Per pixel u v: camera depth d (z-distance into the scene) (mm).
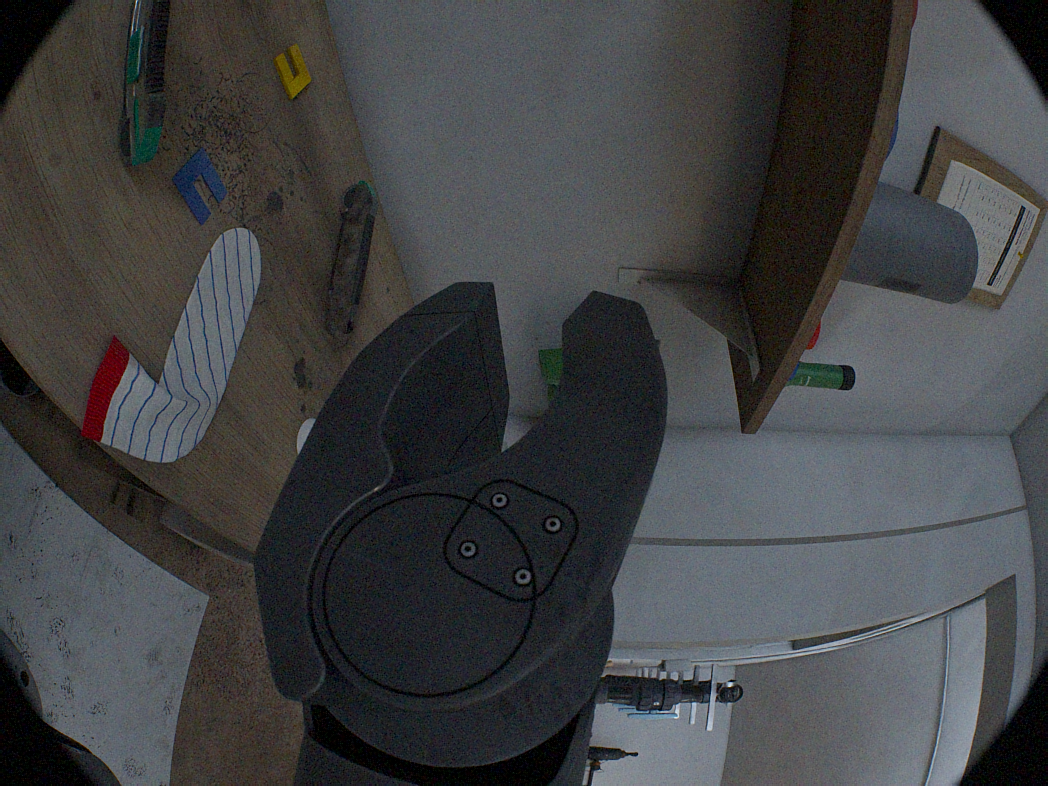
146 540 790
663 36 346
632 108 424
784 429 877
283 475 393
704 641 656
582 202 540
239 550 807
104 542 189
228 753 843
